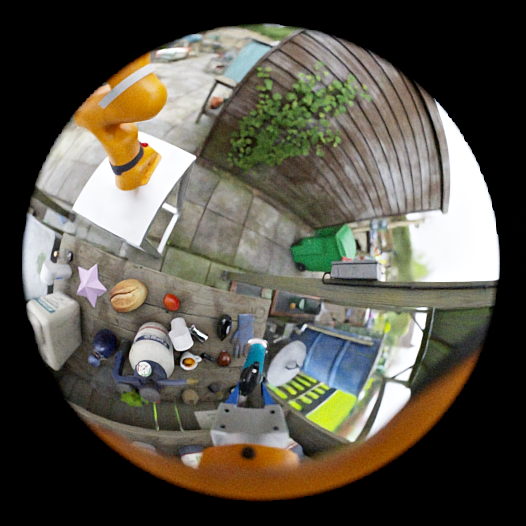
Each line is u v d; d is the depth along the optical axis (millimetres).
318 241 1602
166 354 260
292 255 2039
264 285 814
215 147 1084
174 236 1140
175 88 743
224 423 77
